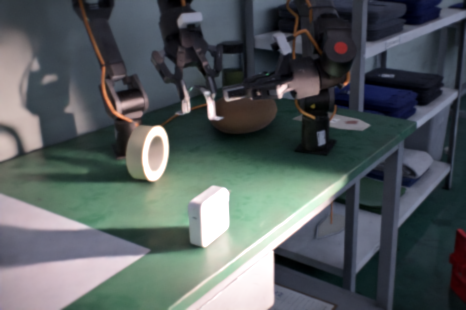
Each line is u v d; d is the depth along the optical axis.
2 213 1.029
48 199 1.084
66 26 1.362
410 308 2.017
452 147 2.909
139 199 1.083
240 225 0.986
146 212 1.032
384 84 2.589
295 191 1.116
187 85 1.769
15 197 1.092
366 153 1.310
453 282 2.117
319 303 1.722
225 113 1.383
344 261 1.987
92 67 1.448
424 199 2.849
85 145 1.362
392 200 1.577
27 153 1.334
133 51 1.556
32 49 1.296
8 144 1.289
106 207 1.051
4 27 1.230
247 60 1.967
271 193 1.108
